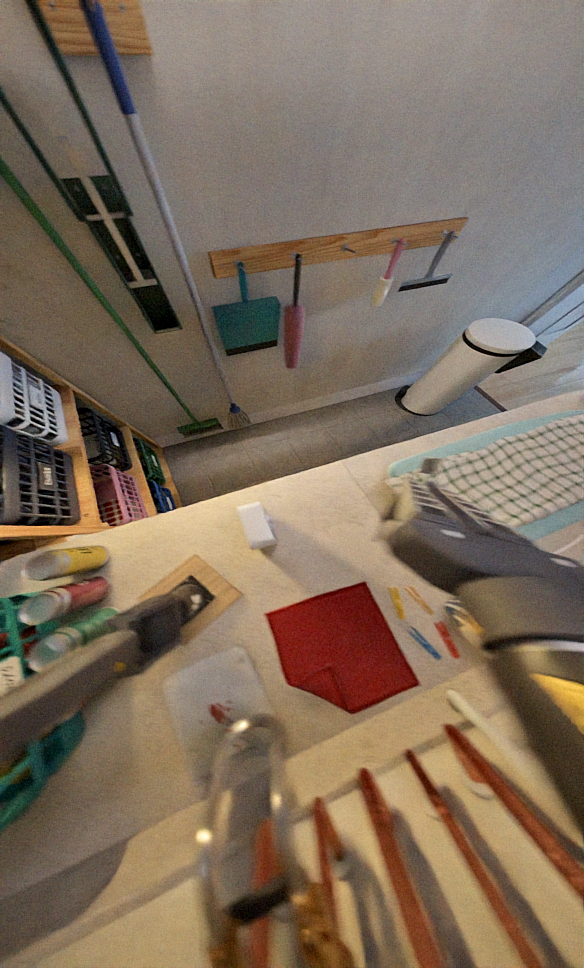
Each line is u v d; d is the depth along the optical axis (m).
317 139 0.509
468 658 0.412
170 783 0.341
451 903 0.199
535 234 0.918
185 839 0.295
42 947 0.245
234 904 0.174
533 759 0.070
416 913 0.164
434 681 0.397
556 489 0.466
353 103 0.478
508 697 0.080
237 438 1.637
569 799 0.059
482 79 0.501
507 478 0.476
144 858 0.289
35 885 0.299
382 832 0.208
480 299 1.186
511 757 0.252
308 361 1.228
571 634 0.080
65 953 0.242
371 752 0.325
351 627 0.425
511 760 0.252
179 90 0.406
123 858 0.296
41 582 0.453
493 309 1.302
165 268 0.645
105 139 0.429
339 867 0.235
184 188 0.516
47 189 0.461
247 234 0.630
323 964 0.141
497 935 0.179
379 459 0.585
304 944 0.146
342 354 1.262
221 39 0.376
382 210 0.675
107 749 0.356
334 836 0.246
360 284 0.885
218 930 0.151
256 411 1.559
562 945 0.168
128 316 0.734
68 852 0.313
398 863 0.188
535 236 0.927
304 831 0.275
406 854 0.233
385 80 0.463
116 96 0.371
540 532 0.431
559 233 0.949
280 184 0.558
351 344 1.206
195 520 0.511
